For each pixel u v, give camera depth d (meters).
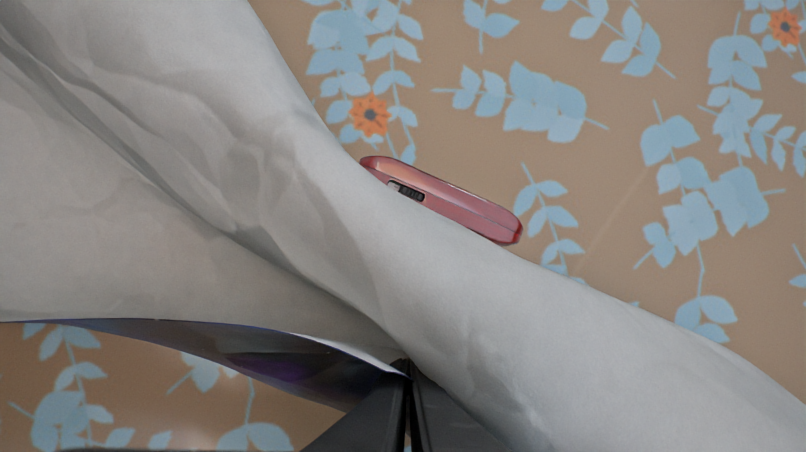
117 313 0.184
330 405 0.177
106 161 0.192
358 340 0.194
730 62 0.240
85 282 0.197
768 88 0.241
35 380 0.200
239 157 0.116
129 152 0.146
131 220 0.202
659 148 0.233
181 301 0.199
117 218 0.202
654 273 0.230
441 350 0.110
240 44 0.122
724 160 0.237
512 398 0.109
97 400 0.202
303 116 0.116
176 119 0.120
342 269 0.115
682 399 0.115
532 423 0.109
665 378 0.117
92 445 0.201
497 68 0.227
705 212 0.234
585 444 0.109
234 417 0.208
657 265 0.230
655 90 0.235
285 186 0.112
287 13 0.218
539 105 0.228
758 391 0.137
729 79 0.239
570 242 0.227
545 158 0.227
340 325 0.196
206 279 0.203
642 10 0.236
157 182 0.152
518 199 0.225
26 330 0.201
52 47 0.136
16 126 0.198
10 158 0.201
